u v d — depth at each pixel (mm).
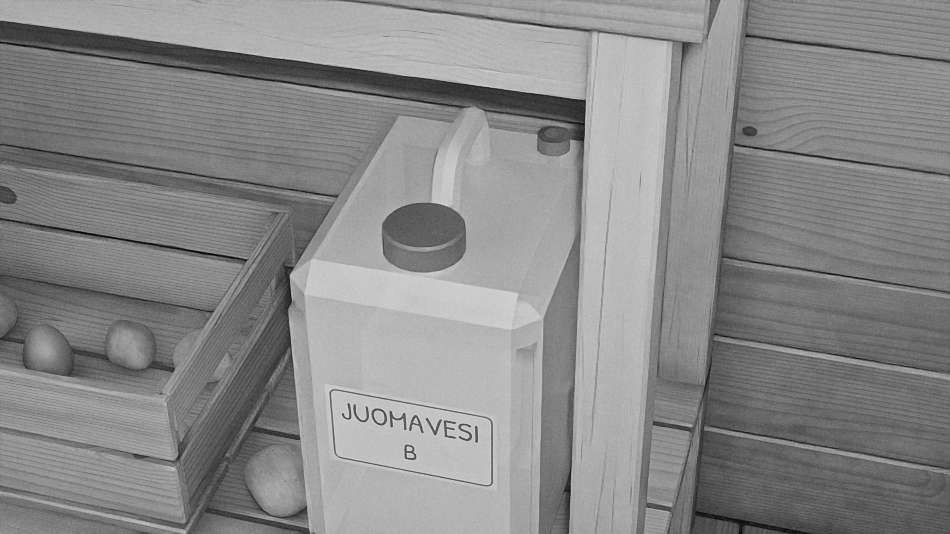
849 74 1290
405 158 1229
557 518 1317
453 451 1172
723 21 1232
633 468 1026
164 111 1506
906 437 1488
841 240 1383
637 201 906
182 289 1500
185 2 924
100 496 1295
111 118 1528
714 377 1510
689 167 1317
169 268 1489
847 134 1322
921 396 1456
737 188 1382
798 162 1350
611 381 989
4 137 1580
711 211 1336
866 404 1479
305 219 1535
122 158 1554
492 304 1095
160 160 1542
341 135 1465
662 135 878
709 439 1556
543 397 1151
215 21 926
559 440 1253
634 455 1020
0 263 1547
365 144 1464
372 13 894
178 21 933
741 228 1404
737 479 1576
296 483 1297
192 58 1461
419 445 1178
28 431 1273
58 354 1414
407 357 1131
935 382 1443
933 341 1418
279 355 1443
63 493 1306
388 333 1123
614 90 868
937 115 1290
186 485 1277
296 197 1522
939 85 1274
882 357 1443
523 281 1104
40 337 1411
